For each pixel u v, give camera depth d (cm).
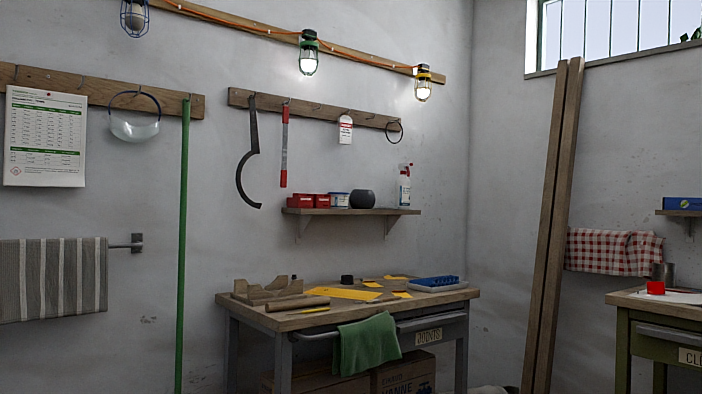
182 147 166.8
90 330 155.2
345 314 158.4
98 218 156.2
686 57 195.2
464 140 276.3
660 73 202.4
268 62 194.8
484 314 267.7
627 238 202.6
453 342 272.8
